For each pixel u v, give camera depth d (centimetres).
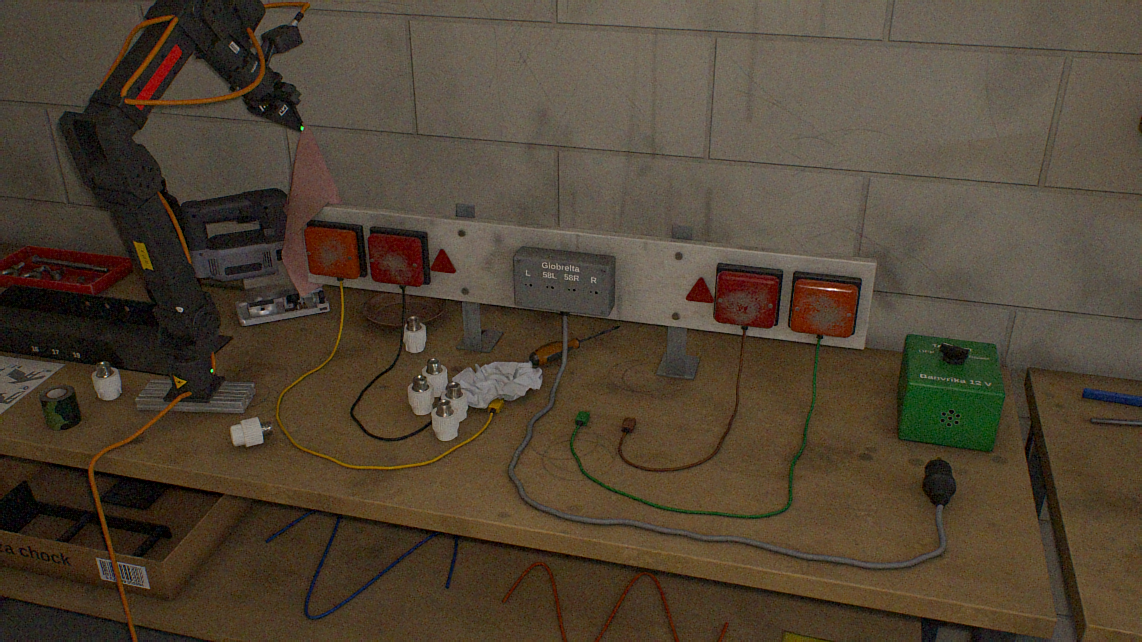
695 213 172.0
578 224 178.6
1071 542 130.7
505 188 179.1
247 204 174.6
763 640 177.4
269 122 185.4
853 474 143.4
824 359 171.3
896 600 123.5
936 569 126.4
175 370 154.7
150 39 138.8
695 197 170.7
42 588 189.4
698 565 128.9
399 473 144.0
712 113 163.6
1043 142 152.7
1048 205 156.6
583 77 166.4
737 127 163.6
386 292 188.9
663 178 170.7
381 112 178.7
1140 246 155.8
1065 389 162.8
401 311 186.1
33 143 201.3
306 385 164.7
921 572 125.9
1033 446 168.8
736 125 163.5
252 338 178.4
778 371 168.0
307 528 204.1
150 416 157.0
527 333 179.6
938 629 197.6
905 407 147.8
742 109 162.1
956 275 165.2
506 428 153.8
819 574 125.7
